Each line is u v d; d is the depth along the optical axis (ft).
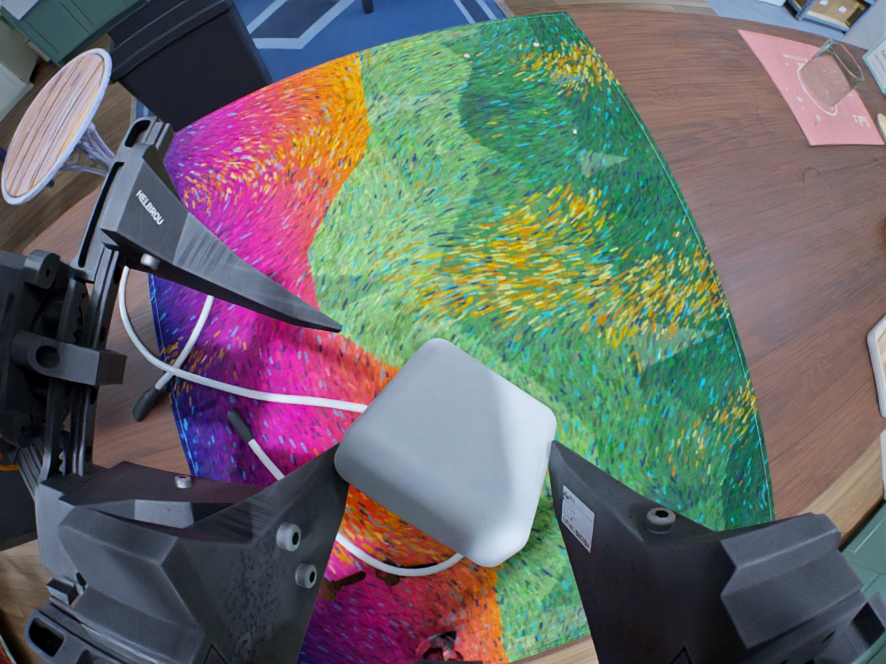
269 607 0.224
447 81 1.195
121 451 1.078
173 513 0.321
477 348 1.093
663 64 1.206
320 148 1.174
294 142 1.180
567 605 1.000
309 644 0.995
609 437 1.057
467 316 1.103
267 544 0.232
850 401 1.040
